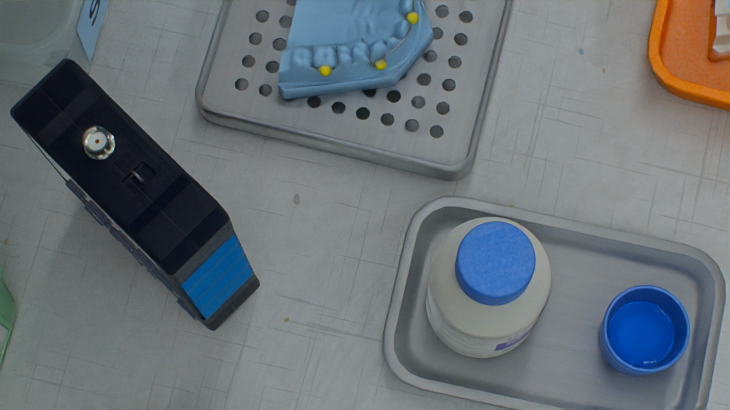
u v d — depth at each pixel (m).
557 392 0.594
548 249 0.610
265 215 0.619
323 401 0.598
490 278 0.514
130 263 0.615
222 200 0.621
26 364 0.604
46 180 0.625
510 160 0.623
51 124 0.493
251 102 0.616
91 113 0.495
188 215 0.483
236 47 0.623
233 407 0.598
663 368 0.567
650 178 0.619
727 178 0.619
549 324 0.602
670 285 0.605
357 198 0.620
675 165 0.621
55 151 0.492
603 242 0.603
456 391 0.584
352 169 0.623
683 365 0.596
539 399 0.591
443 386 0.584
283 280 0.611
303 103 0.615
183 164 0.626
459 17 0.624
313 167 0.624
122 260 0.615
